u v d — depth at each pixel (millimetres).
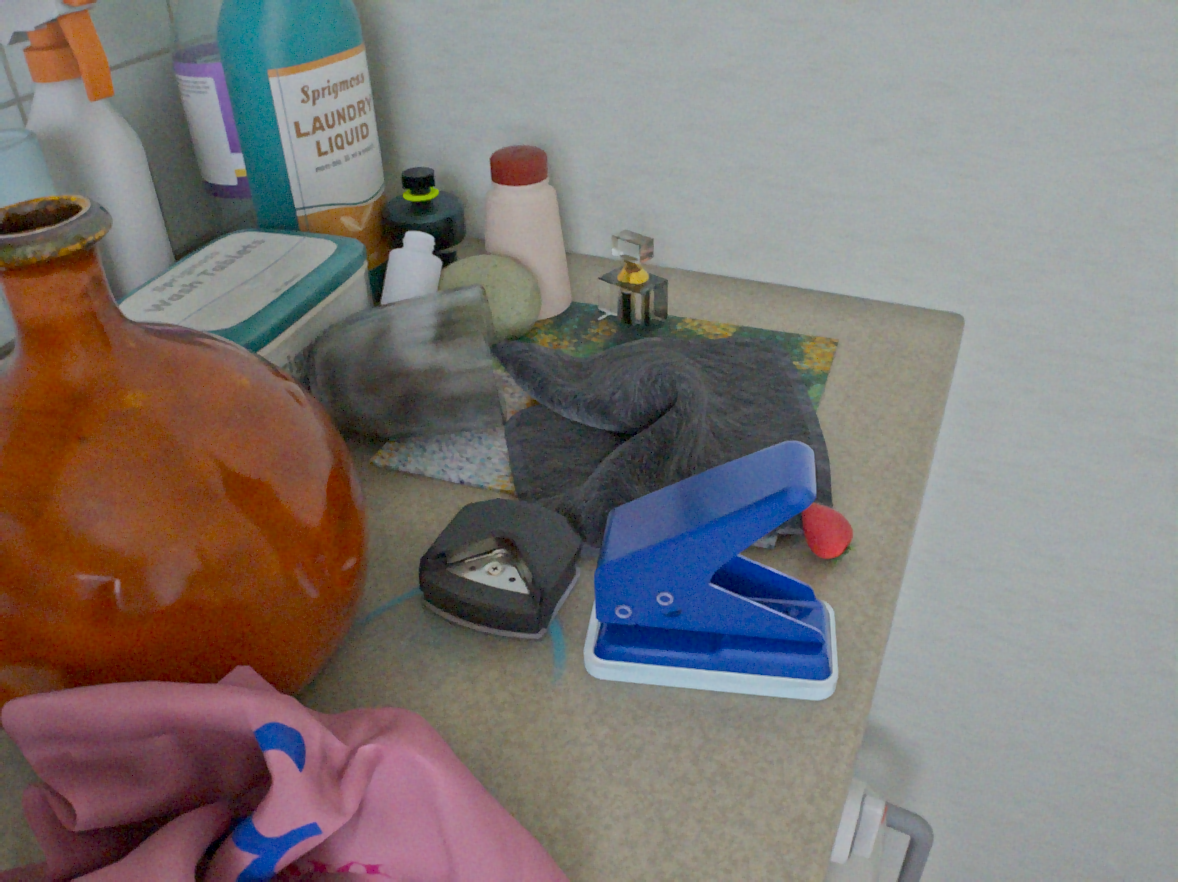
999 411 681
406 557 463
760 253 692
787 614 398
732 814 342
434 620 428
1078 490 688
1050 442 677
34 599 299
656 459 472
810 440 518
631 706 384
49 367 315
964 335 661
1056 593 743
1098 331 620
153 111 726
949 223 624
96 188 564
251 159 606
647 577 368
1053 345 638
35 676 307
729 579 402
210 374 342
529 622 411
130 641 308
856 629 414
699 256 714
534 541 430
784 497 338
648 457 468
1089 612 740
